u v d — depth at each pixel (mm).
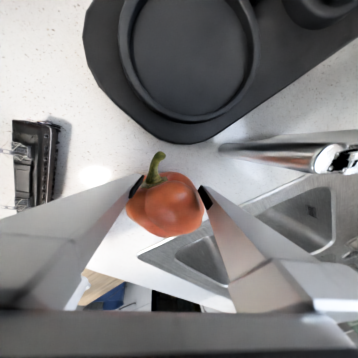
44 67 88
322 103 136
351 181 208
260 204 196
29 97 94
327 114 144
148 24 72
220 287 329
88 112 105
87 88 97
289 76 101
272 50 91
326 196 232
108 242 182
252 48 82
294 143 68
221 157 147
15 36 80
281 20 84
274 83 101
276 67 96
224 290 344
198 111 98
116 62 80
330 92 132
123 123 113
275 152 74
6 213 135
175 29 74
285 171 175
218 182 164
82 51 88
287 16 83
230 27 78
